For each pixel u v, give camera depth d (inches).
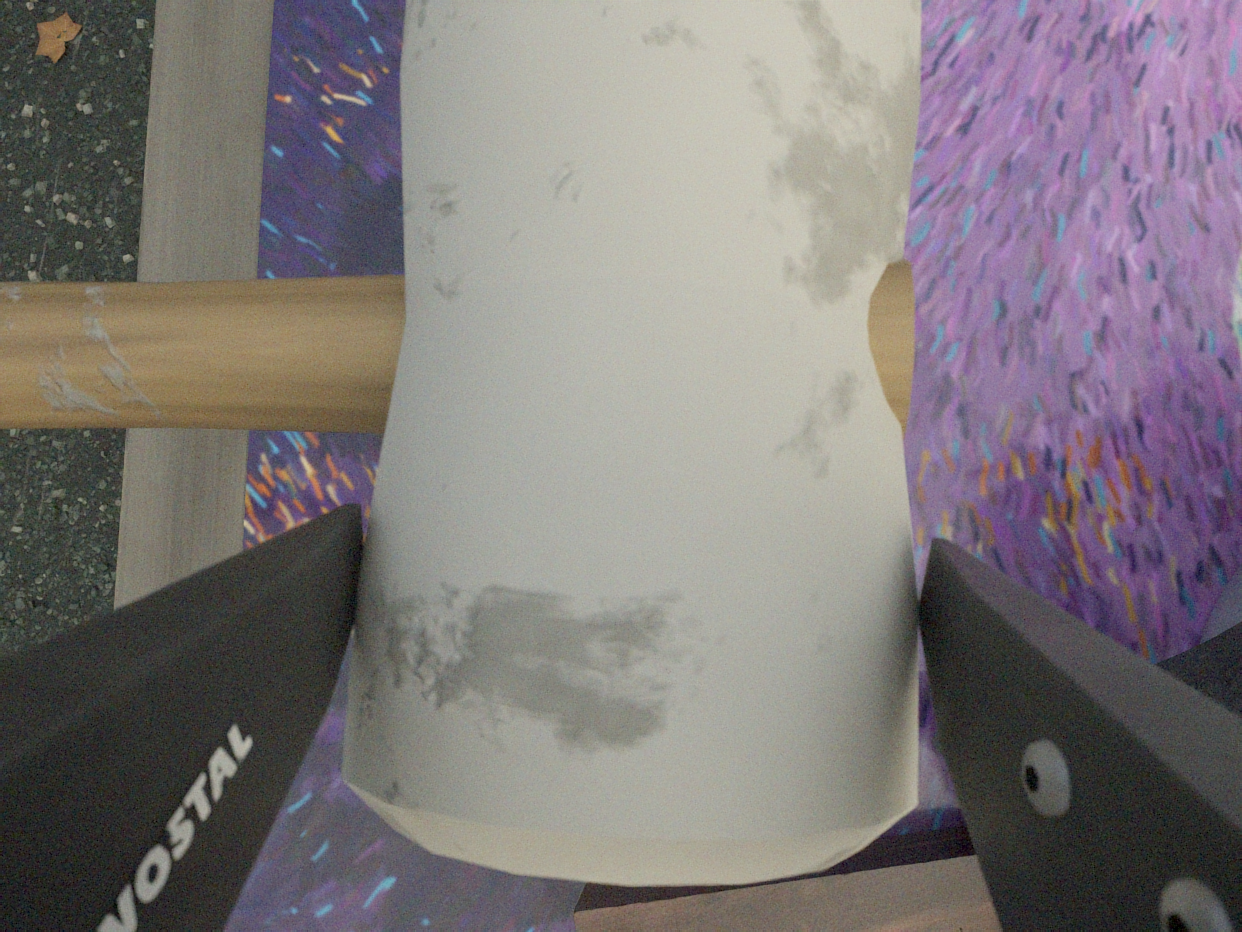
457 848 3.71
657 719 3.41
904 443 12.66
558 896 12.37
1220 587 12.06
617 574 3.49
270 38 14.37
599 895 11.62
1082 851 2.92
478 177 4.02
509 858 3.56
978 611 3.57
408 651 3.77
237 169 14.16
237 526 13.48
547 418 3.68
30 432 51.44
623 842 3.36
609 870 3.50
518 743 3.46
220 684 3.16
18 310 5.11
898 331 4.16
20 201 53.21
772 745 3.48
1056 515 12.36
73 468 50.94
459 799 3.52
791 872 3.74
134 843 2.82
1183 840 2.48
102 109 53.42
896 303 4.18
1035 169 12.94
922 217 13.01
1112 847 2.78
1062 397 12.54
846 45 4.05
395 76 14.03
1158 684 2.97
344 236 13.80
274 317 4.80
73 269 52.38
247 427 5.35
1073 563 12.27
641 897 11.27
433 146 4.25
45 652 2.84
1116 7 13.11
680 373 3.67
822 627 3.66
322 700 3.92
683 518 3.54
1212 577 12.08
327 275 13.75
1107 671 3.04
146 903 2.91
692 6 3.80
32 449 51.31
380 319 4.68
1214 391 12.36
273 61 14.25
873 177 4.16
